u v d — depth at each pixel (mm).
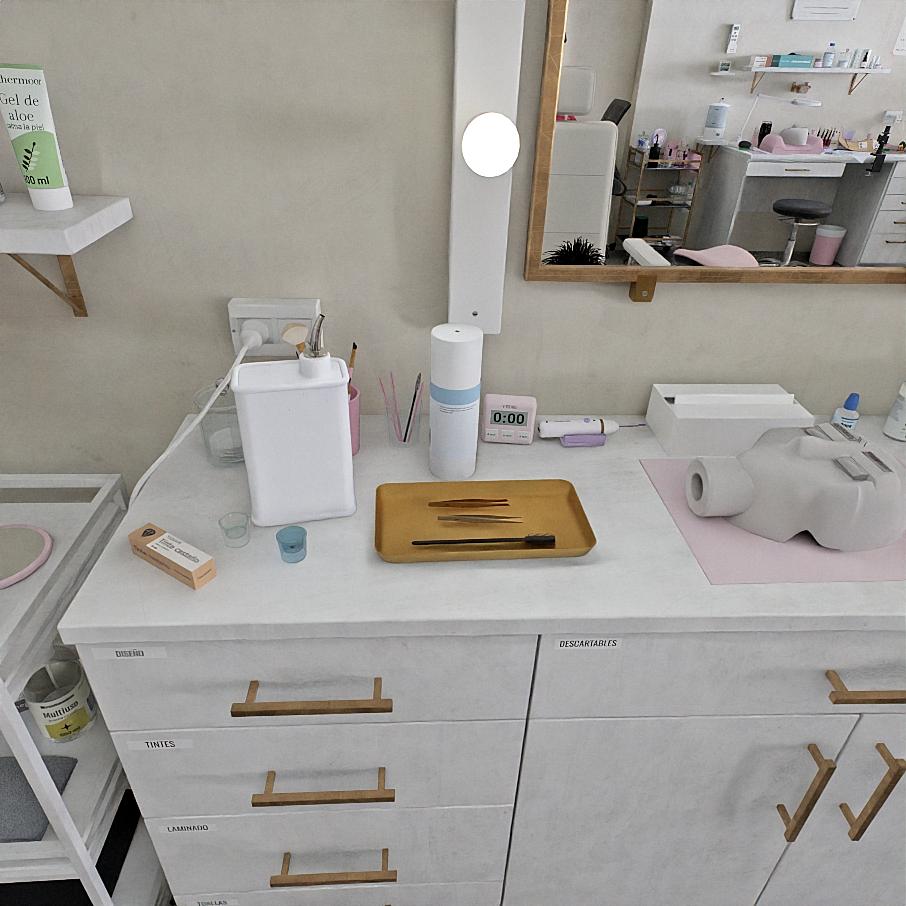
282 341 869
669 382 963
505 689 702
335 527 736
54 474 914
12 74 658
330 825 826
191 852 842
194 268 841
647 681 705
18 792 899
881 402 999
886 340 944
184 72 727
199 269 842
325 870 883
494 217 790
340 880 827
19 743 693
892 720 761
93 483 910
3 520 896
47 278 840
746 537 739
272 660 660
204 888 891
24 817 872
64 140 758
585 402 974
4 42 707
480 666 680
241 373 673
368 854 867
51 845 812
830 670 707
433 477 827
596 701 720
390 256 844
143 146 764
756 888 966
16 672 694
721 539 735
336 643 651
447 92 749
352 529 734
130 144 762
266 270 847
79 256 827
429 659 670
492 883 925
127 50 714
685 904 984
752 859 920
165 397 937
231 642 643
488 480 825
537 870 911
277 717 708
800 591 671
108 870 1130
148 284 850
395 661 670
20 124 673
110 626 607
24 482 904
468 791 801
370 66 732
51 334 880
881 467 701
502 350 922
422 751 753
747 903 990
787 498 712
